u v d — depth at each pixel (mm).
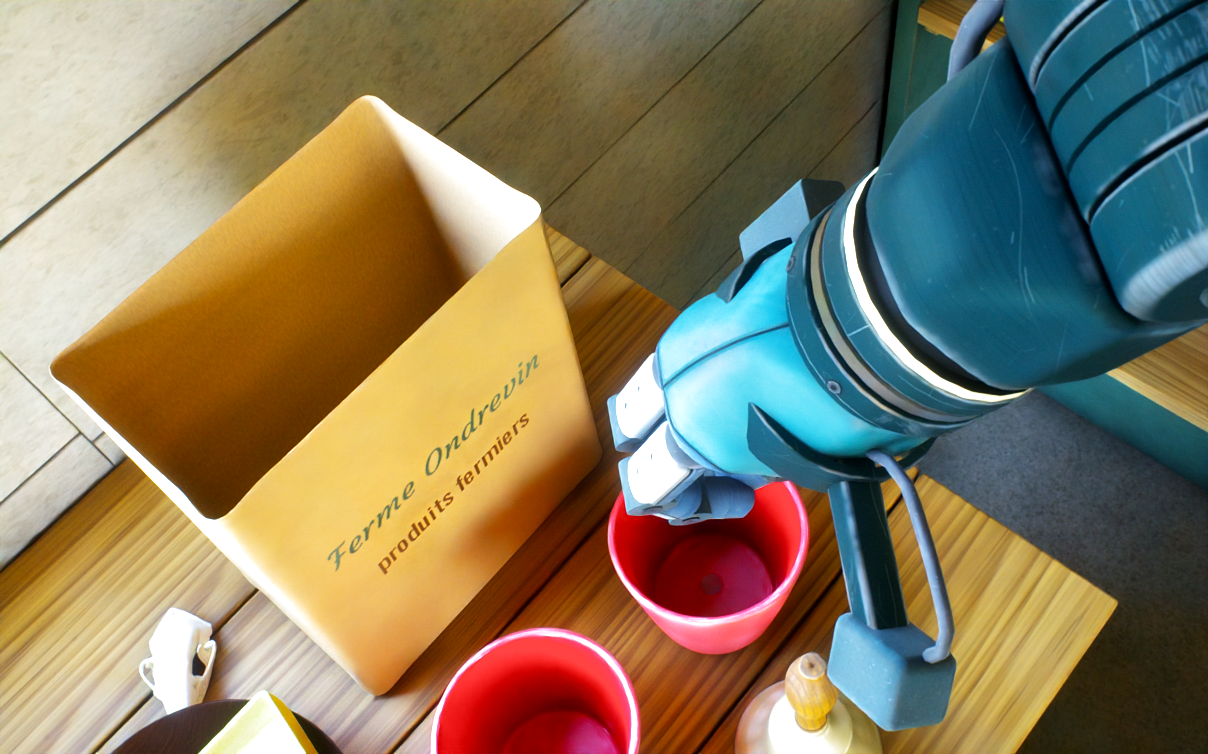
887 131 1574
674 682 739
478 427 664
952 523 771
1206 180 189
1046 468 1742
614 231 1238
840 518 300
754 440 300
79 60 671
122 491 846
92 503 843
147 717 762
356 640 684
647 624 759
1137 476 1722
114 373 617
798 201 318
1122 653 1601
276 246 658
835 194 321
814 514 784
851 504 299
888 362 263
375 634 700
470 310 595
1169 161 193
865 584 292
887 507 781
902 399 270
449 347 598
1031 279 229
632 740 628
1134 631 1614
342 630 665
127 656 784
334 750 689
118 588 809
